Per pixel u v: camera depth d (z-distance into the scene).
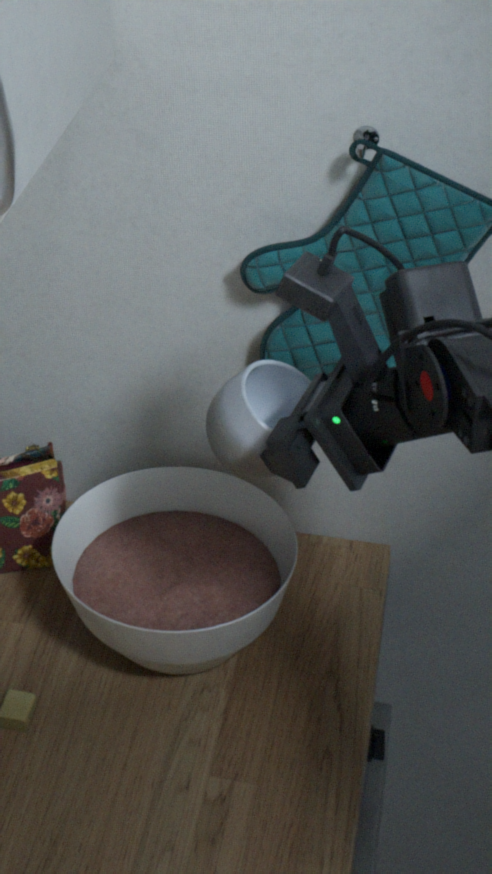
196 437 1.459
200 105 1.294
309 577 1.406
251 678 1.293
